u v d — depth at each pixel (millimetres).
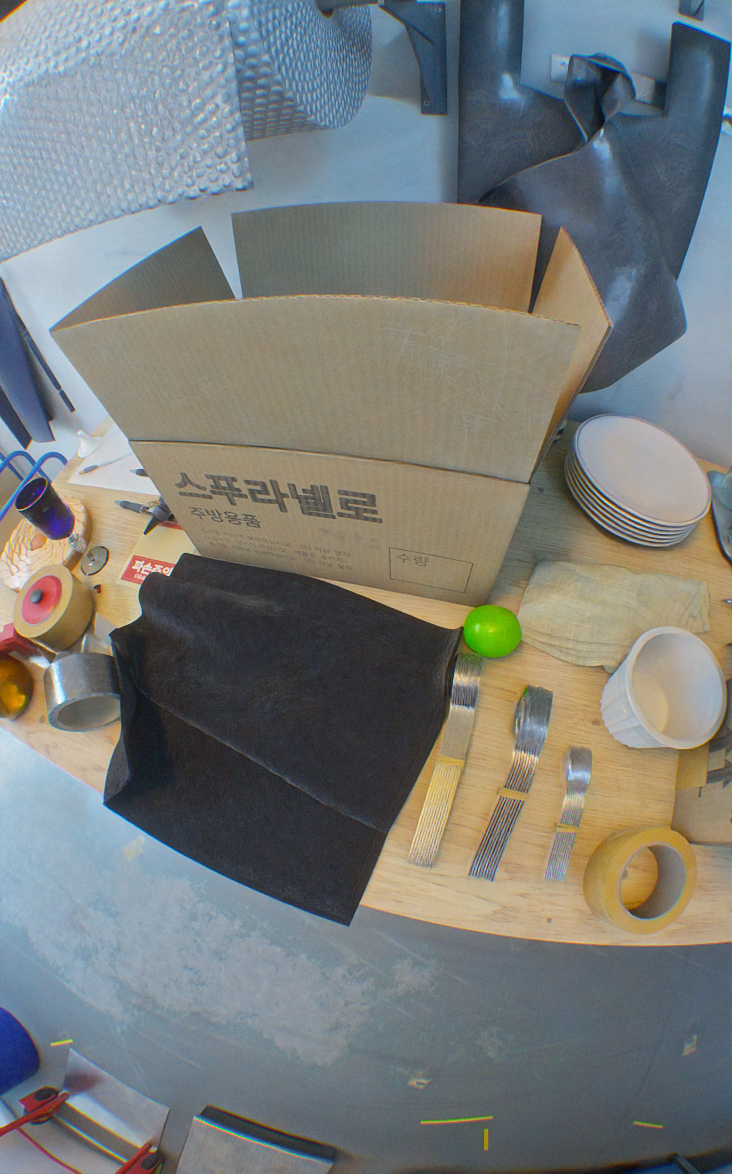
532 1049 692
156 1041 727
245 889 994
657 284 334
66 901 946
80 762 404
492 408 232
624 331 379
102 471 633
